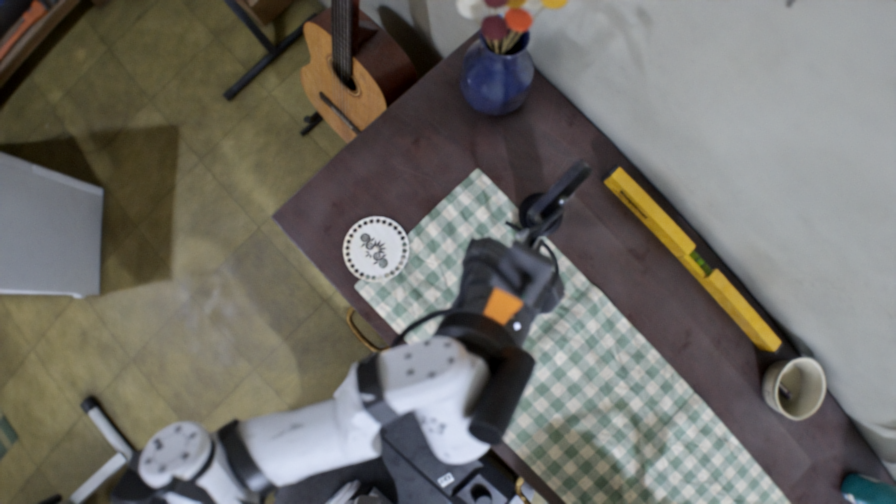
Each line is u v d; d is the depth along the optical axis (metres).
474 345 0.560
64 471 1.638
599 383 0.884
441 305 0.893
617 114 0.833
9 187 1.232
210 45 1.754
